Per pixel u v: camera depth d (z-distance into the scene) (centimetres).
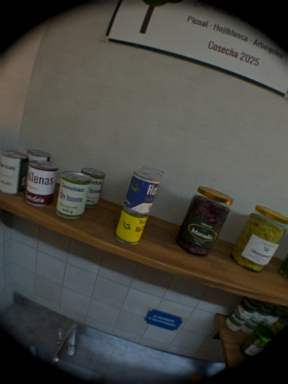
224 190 58.0
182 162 57.6
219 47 47.1
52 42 52.9
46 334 77.9
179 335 77.1
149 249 42.9
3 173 43.7
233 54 47.0
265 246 43.4
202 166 57.1
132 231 40.9
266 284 42.2
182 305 72.0
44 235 72.6
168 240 50.0
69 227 41.1
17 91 54.1
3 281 76.8
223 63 48.2
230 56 47.3
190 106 53.1
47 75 56.2
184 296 70.6
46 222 40.9
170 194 60.9
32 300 84.8
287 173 53.7
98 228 44.7
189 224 45.5
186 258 44.0
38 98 58.6
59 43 52.8
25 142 63.4
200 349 78.3
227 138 53.9
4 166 43.2
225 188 57.8
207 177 57.7
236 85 49.6
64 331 83.1
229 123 52.7
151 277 70.3
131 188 39.2
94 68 53.8
